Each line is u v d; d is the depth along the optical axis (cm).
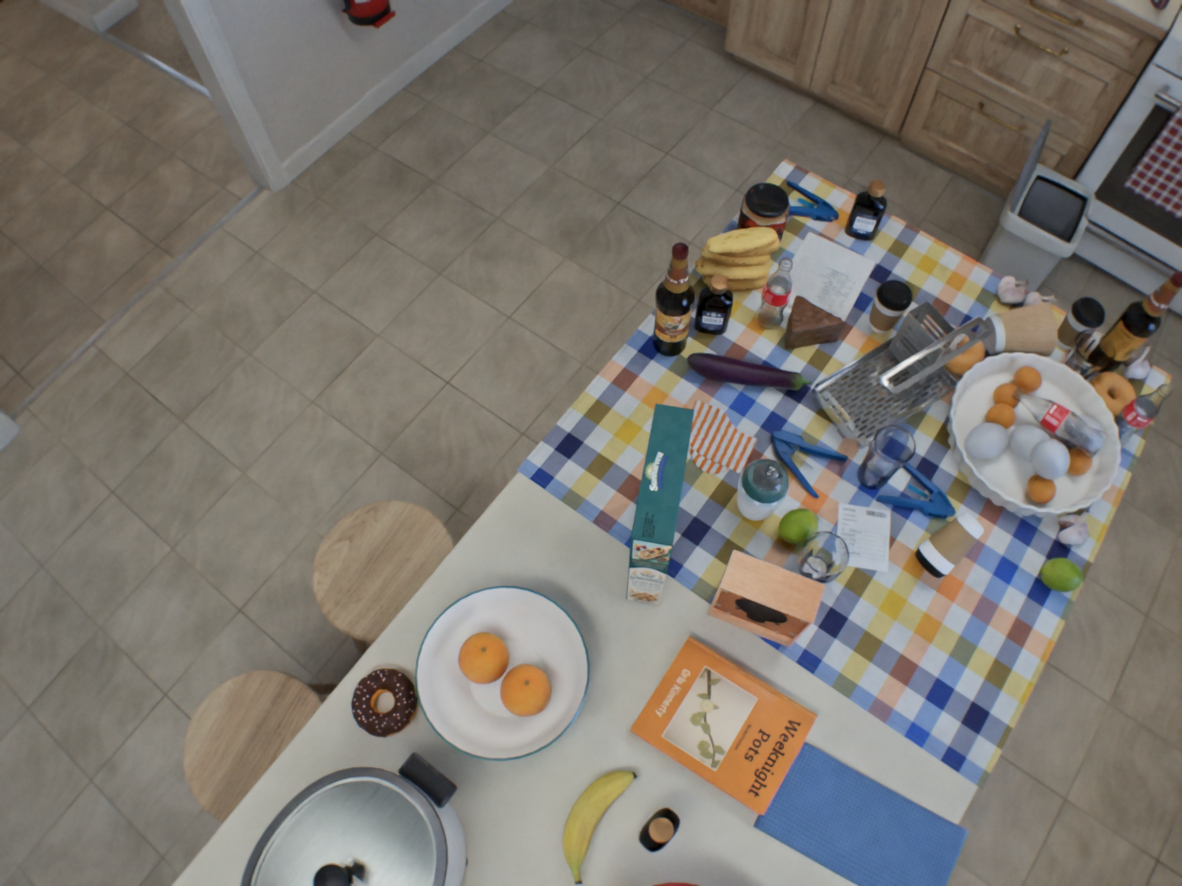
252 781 144.9
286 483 238.8
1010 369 146.9
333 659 216.7
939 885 111.4
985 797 200.5
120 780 201.9
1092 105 231.1
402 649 127.3
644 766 119.7
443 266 272.7
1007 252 246.8
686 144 296.7
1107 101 226.2
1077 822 197.0
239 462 241.8
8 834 194.7
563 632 124.5
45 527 232.6
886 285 144.2
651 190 286.9
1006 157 264.3
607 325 262.2
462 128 300.8
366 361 256.8
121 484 238.7
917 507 135.9
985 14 230.3
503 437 245.2
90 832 195.9
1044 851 194.3
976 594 130.6
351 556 163.8
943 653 126.5
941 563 126.8
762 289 156.5
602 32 324.8
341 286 269.5
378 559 163.6
